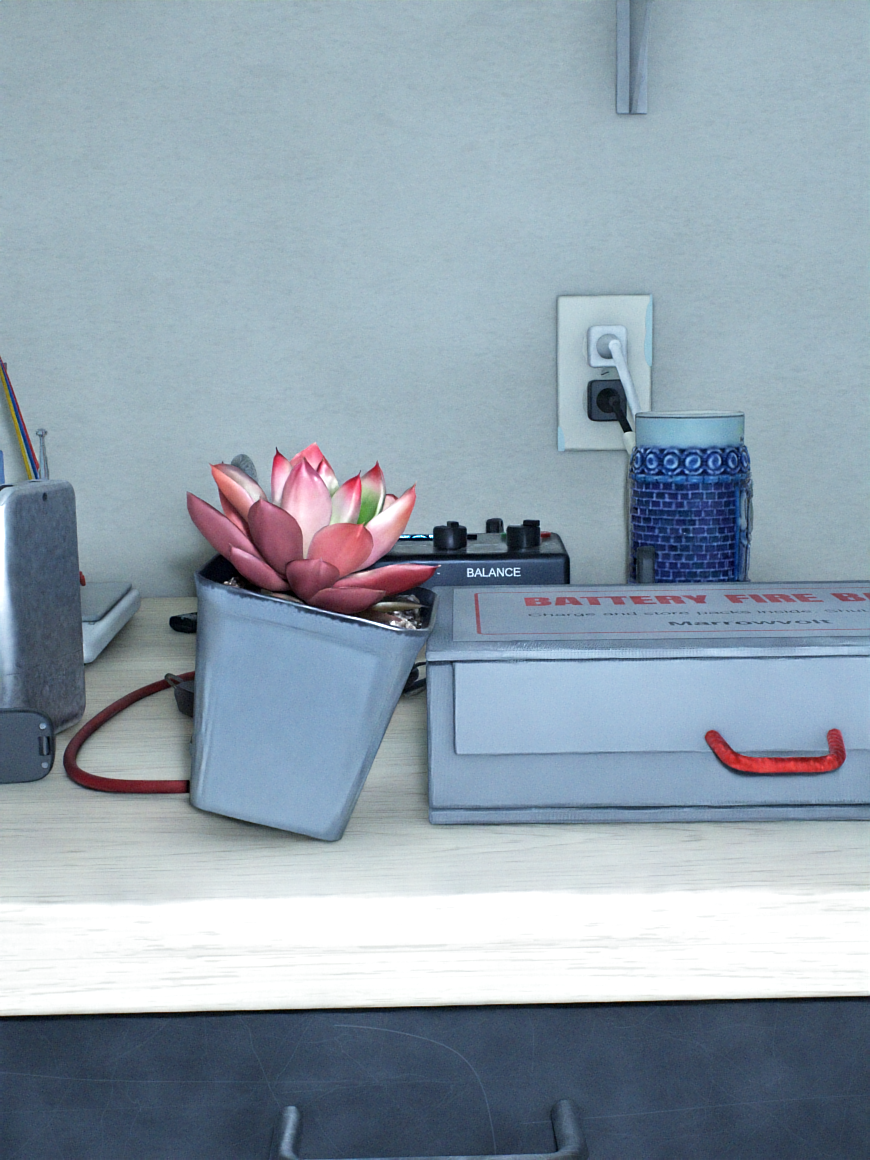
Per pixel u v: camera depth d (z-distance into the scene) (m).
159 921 0.475
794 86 1.080
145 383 1.103
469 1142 0.521
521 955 0.479
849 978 0.482
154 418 1.107
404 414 1.110
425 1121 0.520
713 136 1.085
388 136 1.081
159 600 1.097
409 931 0.477
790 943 0.480
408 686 0.767
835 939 0.480
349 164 1.083
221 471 0.519
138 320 1.097
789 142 1.086
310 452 0.560
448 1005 0.514
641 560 0.877
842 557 1.131
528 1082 0.518
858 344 1.108
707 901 0.478
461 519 1.122
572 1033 0.516
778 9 1.073
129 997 0.479
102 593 0.971
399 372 1.105
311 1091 0.518
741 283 1.100
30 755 0.613
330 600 0.509
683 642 0.541
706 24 1.073
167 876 0.500
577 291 1.099
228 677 0.514
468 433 1.113
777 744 0.536
